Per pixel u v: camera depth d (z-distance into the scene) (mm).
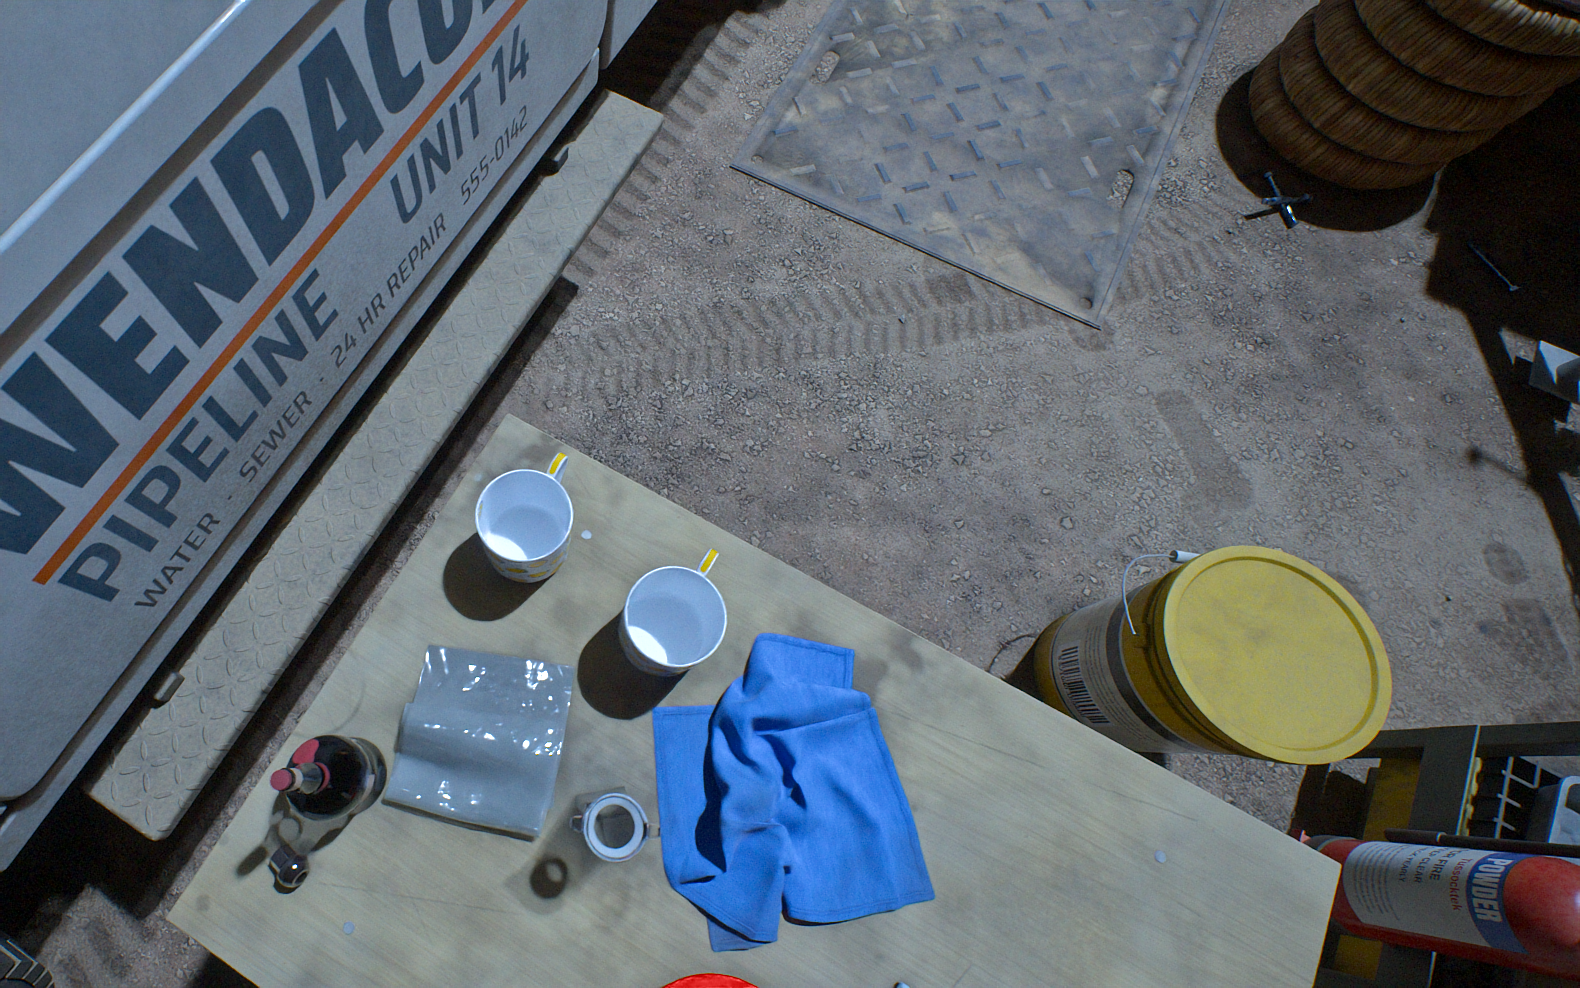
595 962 605
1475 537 1554
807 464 1606
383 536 1555
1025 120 1898
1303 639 1121
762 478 1596
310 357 905
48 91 485
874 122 1896
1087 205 1815
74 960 1310
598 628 691
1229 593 1143
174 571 875
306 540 1134
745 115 1909
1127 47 1976
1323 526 1562
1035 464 1606
